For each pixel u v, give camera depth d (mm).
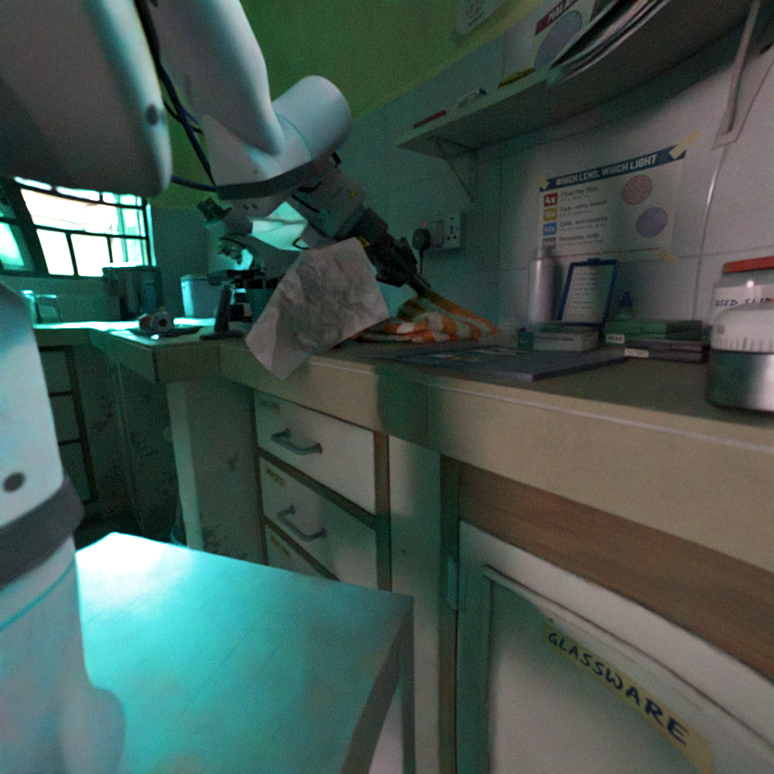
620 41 555
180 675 291
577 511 352
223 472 890
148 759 251
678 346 436
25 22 148
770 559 222
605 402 272
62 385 1752
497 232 986
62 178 183
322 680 283
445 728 530
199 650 310
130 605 359
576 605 363
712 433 228
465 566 461
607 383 333
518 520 399
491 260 1009
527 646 411
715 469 230
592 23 585
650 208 736
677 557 297
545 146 866
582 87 709
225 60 441
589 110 792
